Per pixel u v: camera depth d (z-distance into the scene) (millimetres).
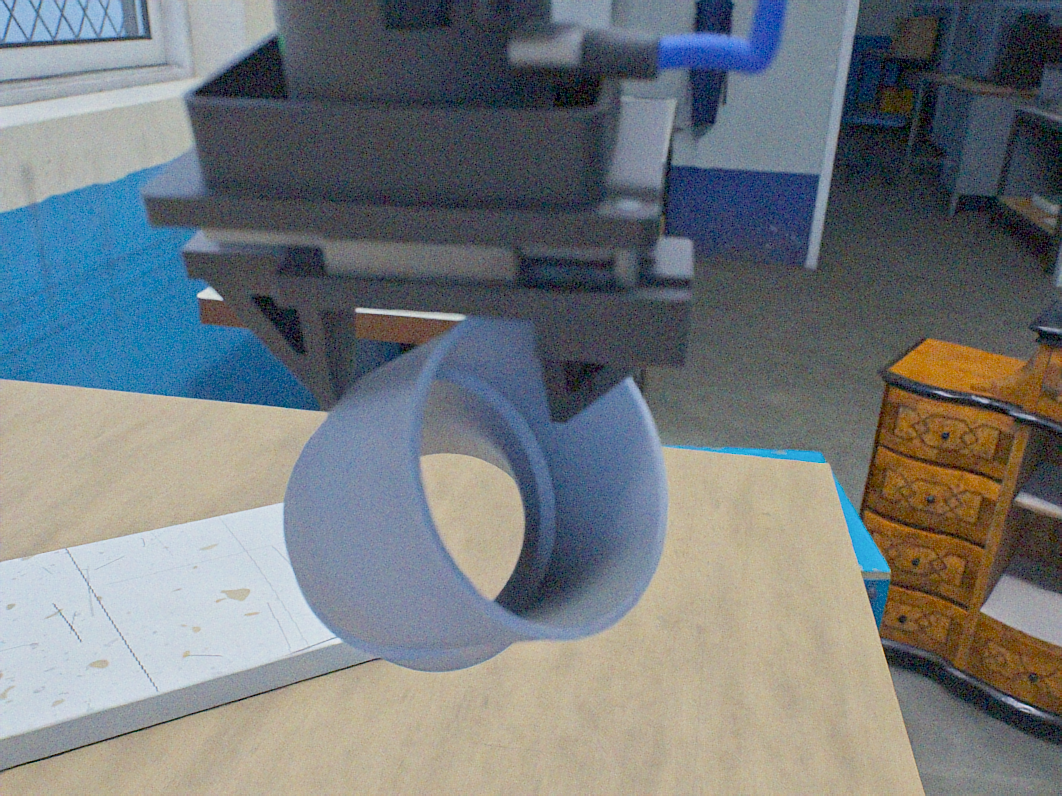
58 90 1363
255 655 488
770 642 545
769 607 577
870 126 6760
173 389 1564
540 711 486
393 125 176
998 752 1601
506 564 610
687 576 605
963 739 1627
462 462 741
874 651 541
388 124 176
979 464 1568
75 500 666
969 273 4554
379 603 226
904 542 1677
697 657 531
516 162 177
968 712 1690
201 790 430
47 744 442
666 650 535
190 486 690
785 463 760
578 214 177
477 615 208
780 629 557
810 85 4219
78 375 1305
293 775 440
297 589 543
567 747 463
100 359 1352
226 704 482
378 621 234
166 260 1503
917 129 9392
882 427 1653
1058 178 5538
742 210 4482
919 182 6938
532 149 175
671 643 541
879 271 4527
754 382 3134
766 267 4520
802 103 4254
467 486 705
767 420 2850
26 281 1180
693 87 4169
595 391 222
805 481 732
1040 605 1652
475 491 699
